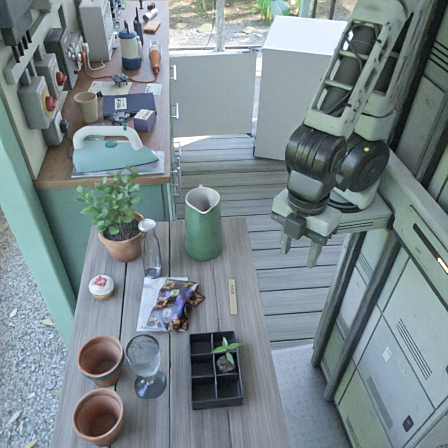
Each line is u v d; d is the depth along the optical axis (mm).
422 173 864
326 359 1619
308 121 638
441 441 1104
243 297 1188
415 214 843
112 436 849
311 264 775
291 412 1587
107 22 2082
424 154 846
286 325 2049
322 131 633
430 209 812
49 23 1550
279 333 2016
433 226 792
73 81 1697
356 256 1247
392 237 997
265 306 2127
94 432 915
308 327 2042
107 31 2065
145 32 2360
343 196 954
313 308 2122
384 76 753
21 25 1205
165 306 1129
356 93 601
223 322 1128
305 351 1771
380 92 768
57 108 1675
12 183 1283
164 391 990
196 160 3027
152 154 1444
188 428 930
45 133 1479
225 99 2740
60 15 1768
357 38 611
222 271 1255
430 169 857
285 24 2808
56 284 1624
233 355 1029
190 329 1111
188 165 2982
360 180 861
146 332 1103
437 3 769
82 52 1849
